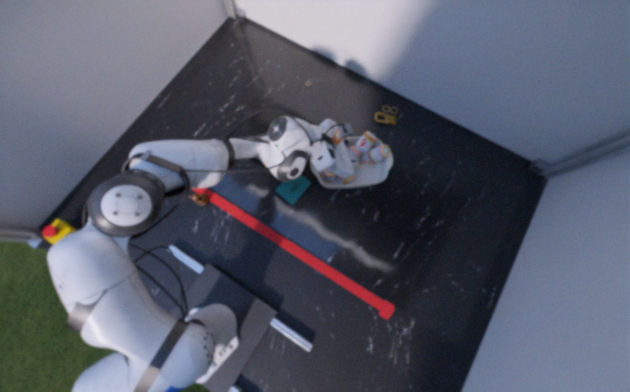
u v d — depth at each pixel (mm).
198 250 920
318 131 721
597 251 647
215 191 977
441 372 812
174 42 1033
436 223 935
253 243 924
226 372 795
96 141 968
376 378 810
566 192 854
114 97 941
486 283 881
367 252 911
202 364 485
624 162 716
